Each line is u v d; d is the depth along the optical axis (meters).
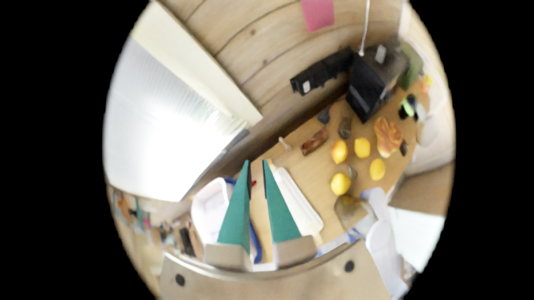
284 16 0.164
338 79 0.433
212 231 0.422
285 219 0.062
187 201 0.673
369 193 0.211
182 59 0.116
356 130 0.348
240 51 0.199
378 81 0.166
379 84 0.167
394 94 0.267
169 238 0.826
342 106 0.391
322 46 0.267
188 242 0.695
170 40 0.066
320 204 0.341
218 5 0.087
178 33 0.070
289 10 0.153
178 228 0.913
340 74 0.408
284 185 0.399
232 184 0.465
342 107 0.390
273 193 0.081
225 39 0.158
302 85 0.329
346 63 0.294
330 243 0.912
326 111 0.376
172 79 0.115
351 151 0.341
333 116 0.397
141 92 0.063
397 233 0.437
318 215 0.333
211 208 0.496
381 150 0.270
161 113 0.141
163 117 0.151
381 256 0.514
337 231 0.289
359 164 0.318
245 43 0.189
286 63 0.283
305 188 0.376
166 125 0.167
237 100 0.282
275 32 0.194
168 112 0.154
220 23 0.123
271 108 0.409
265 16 0.153
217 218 0.404
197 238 0.697
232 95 0.261
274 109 0.421
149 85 0.076
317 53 0.286
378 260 0.514
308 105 0.502
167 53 0.087
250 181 0.109
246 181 0.092
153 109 0.114
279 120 0.492
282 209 0.068
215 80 0.203
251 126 0.433
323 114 0.376
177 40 0.079
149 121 0.116
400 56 0.116
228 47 0.177
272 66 0.274
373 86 0.193
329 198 0.334
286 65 0.289
